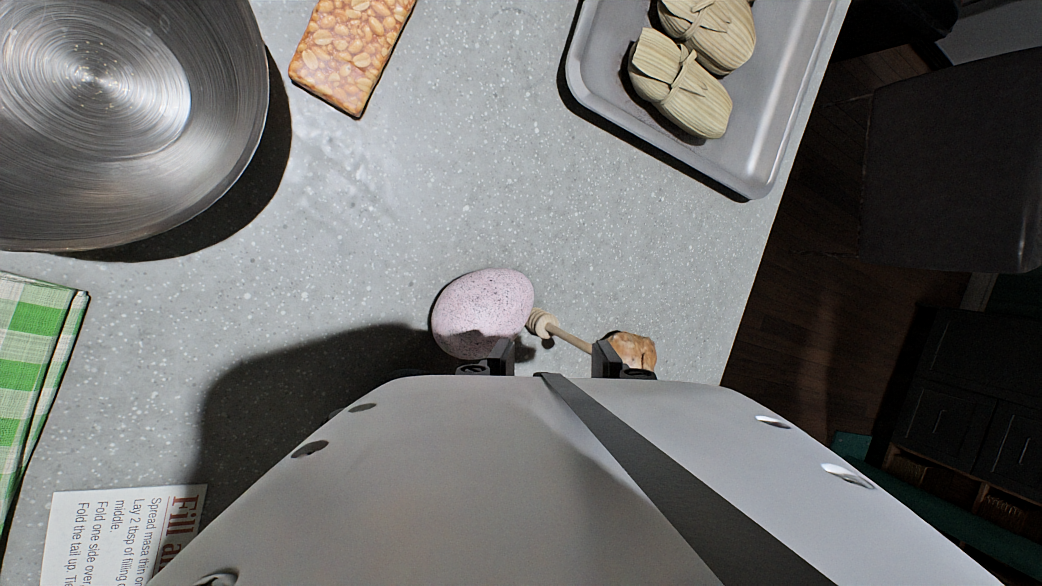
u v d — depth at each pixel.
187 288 0.226
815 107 1.693
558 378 0.097
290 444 0.262
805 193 1.908
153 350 0.224
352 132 0.247
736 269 0.414
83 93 0.193
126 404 0.224
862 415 2.497
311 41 0.219
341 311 0.262
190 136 0.208
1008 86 1.220
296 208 0.241
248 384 0.246
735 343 1.880
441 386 0.093
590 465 0.051
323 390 0.265
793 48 0.385
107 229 0.168
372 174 0.256
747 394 1.985
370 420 0.072
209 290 0.230
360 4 0.225
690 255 0.383
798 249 1.959
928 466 2.363
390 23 0.233
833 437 2.388
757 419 0.074
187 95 0.208
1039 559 1.762
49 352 0.200
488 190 0.290
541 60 0.290
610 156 0.327
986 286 2.699
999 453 2.103
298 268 0.247
